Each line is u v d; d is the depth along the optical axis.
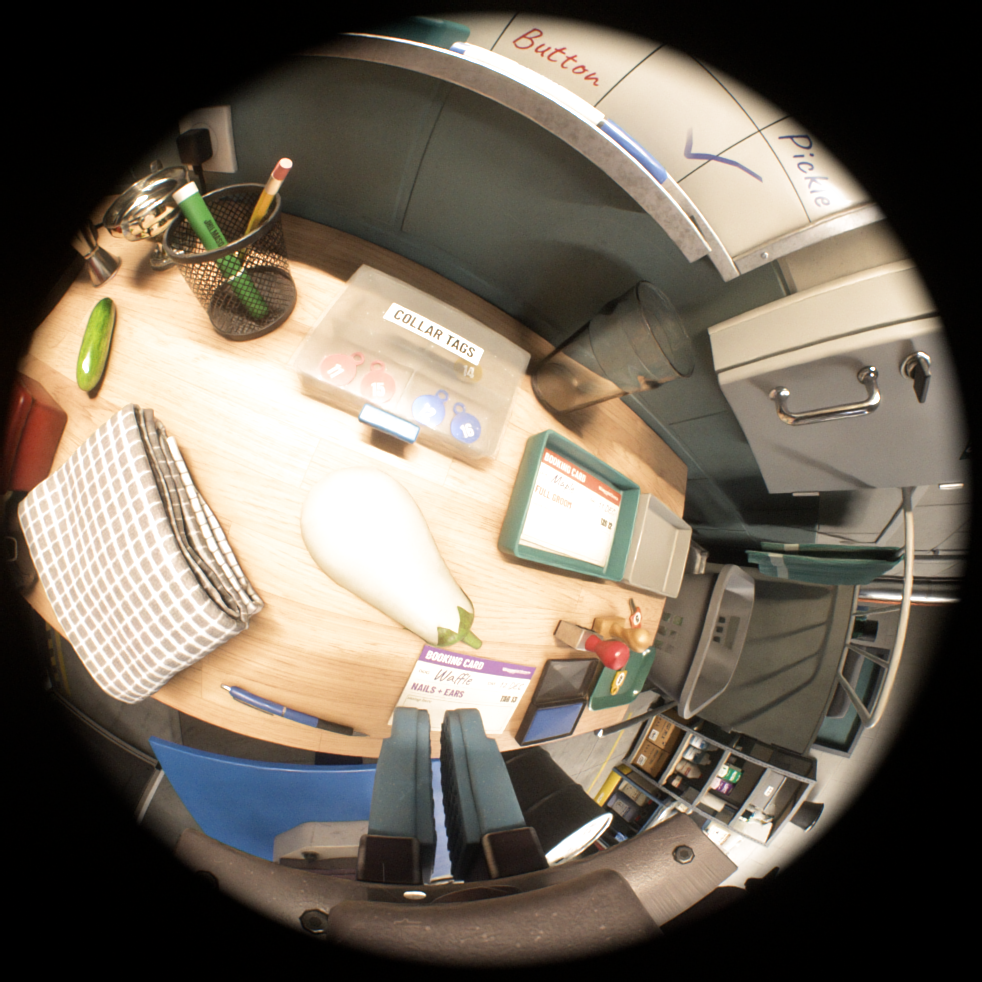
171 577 0.082
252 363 0.155
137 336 0.096
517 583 0.255
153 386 0.112
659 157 0.067
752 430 0.194
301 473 0.175
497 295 0.248
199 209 0.052
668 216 0.077
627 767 1.760
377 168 0.118
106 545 0.061
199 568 0.100
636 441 0.355
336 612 0.181
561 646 0.279
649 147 0.064
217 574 0.117
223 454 0.147
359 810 0.192
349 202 0.151
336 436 0.188
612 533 0.306
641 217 0.121
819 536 0.435
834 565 0.239
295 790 0.163
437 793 0.243
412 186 0.138
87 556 0.052
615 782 1.621
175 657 0.078
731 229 0.087
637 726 1.872
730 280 0.130
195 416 0.134
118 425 0.069
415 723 0.058
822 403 0.116
